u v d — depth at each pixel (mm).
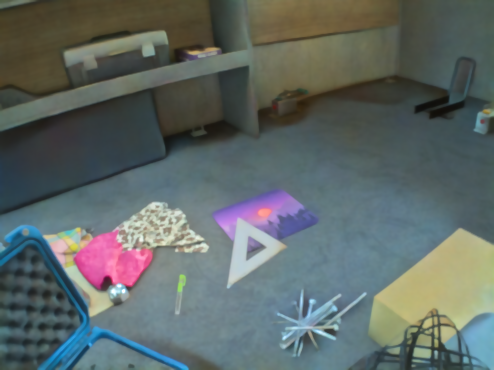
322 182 1327
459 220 1067
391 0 2189
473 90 2019
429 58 2207
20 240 611
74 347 694
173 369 654
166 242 1098
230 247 1061
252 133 1719
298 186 1317
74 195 1405
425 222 1076
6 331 581
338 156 1491
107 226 1202
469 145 1494
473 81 1997
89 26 1420
